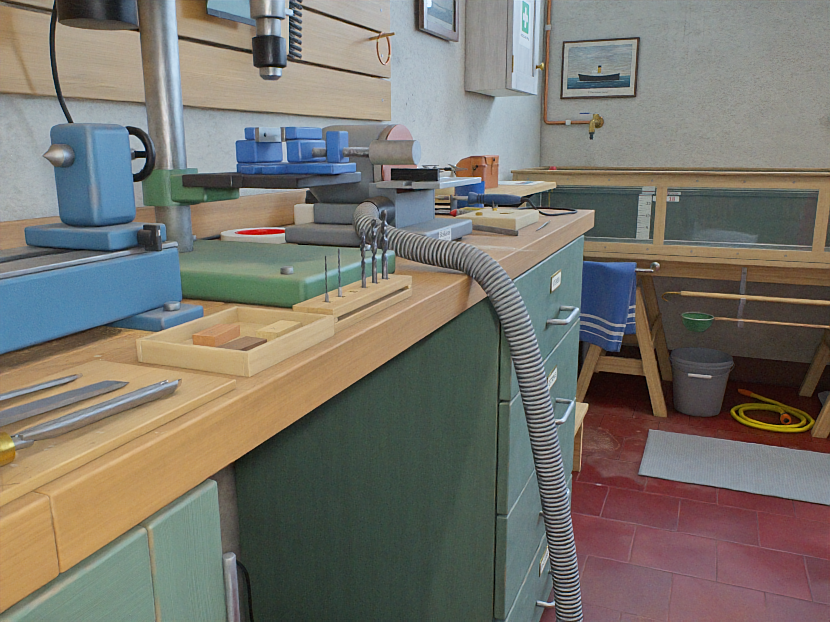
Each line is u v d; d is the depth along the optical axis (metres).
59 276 0.488
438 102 2.025
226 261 0.722
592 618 1.550
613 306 2.577
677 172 2.465
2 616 0.286
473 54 2.189
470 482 1.073
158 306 0.580
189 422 0.376
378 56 1.534
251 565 1.279
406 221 1.010
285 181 0.649
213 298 0.665
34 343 0.475
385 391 1.097
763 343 3.039
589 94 3.085
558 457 0.805
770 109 2.847
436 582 1.135
